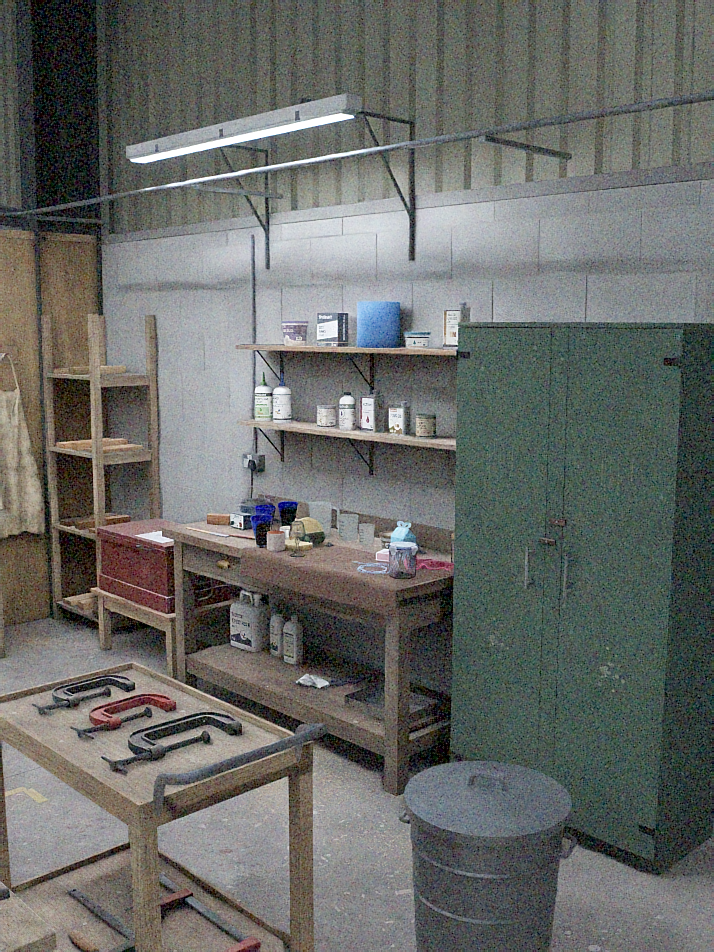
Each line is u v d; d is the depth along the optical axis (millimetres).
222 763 2140
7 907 1817
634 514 3226
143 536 5369
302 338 4830
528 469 3512
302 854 2499
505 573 3634
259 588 4460
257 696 4568
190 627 4958
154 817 2170
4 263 5894
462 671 3833
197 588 5321
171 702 2716
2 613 5546
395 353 4244
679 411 3077
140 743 2465
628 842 3365
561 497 3424
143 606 5336
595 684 3400
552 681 3530
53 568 6266
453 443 4115
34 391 6118
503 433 3575
